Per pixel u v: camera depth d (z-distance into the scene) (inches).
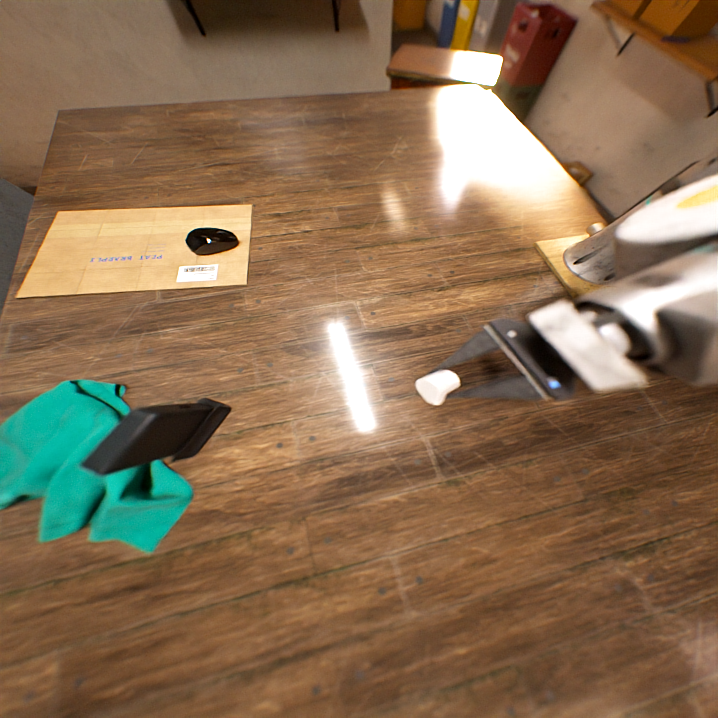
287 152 19.96
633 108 48.37
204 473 10.88
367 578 9.68
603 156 55.64
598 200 59.44
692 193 6.67
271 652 8.78
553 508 10.84
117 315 13.72
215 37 38.60
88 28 35.47
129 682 8.37
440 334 14.00
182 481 10.66
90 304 13.93
